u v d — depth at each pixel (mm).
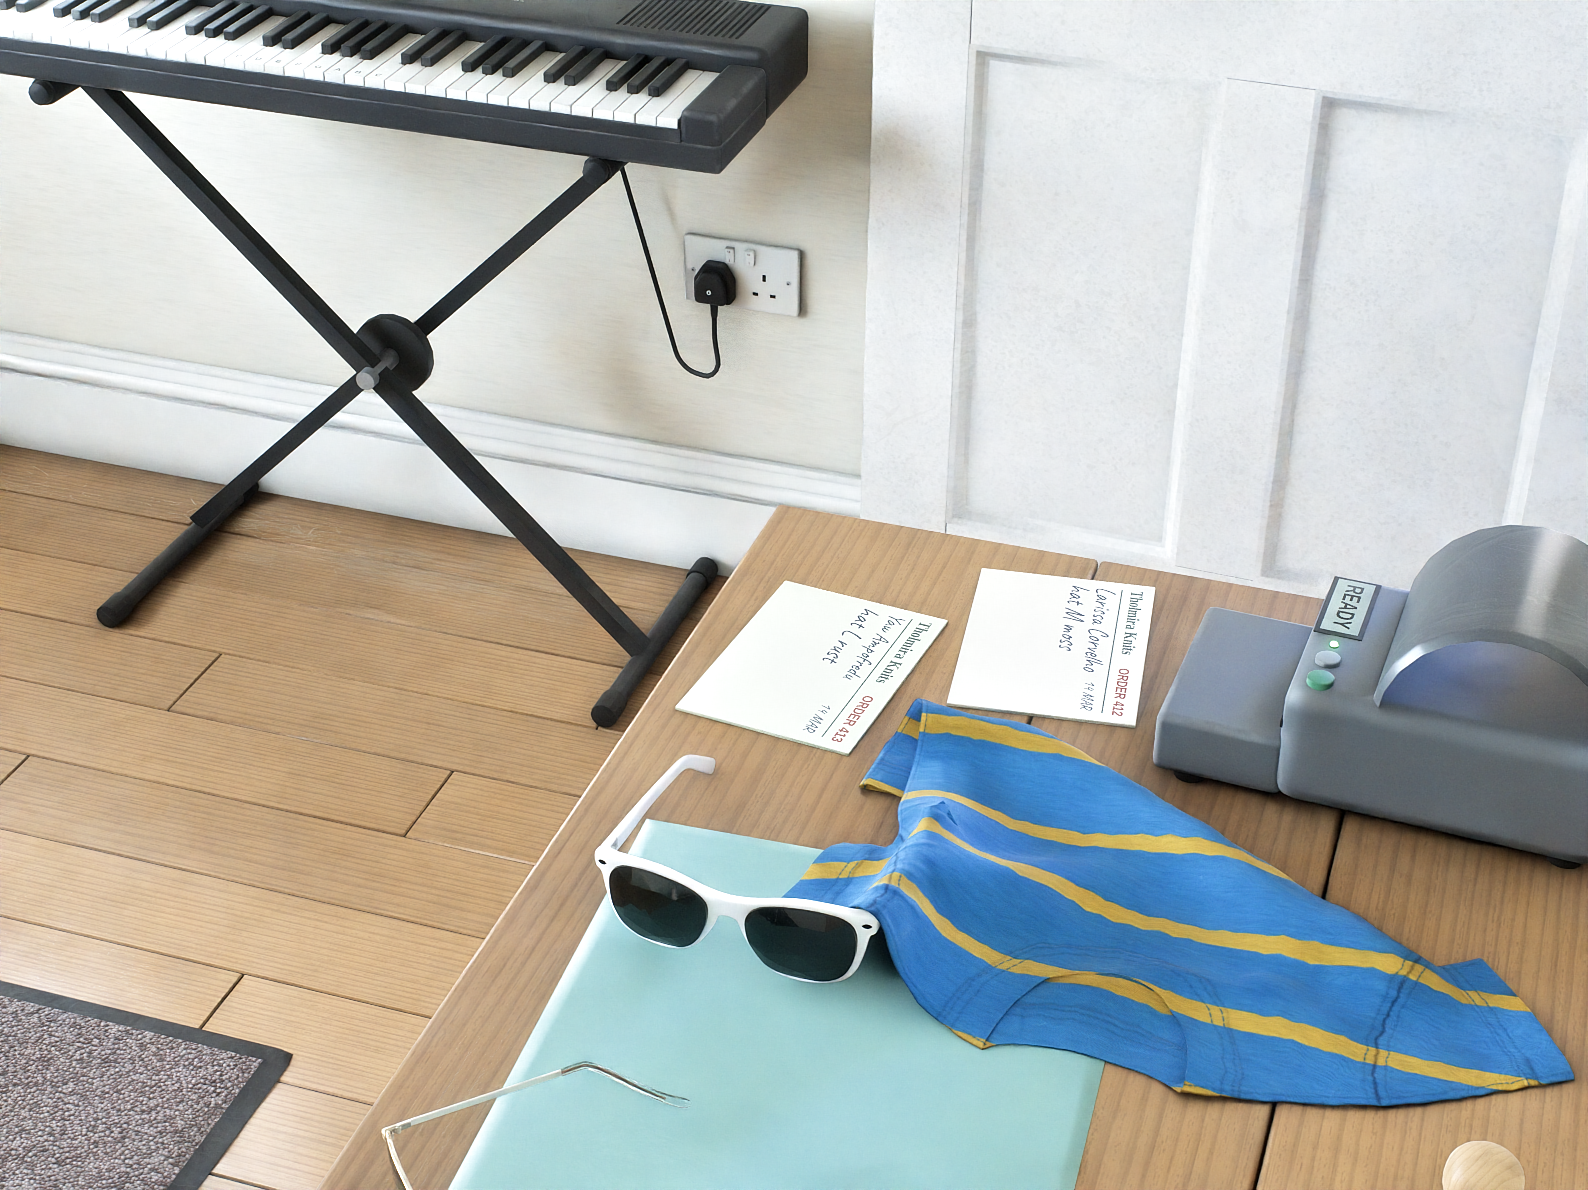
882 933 1226
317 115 2669
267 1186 2308
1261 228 2564
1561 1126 1119
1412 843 1292
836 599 1484
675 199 2993
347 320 3236
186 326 3324
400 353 2967
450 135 2630
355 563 3245
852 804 1316
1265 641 1380
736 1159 1095
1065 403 2760
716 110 2529
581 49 2681
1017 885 1227
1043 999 1178
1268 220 2558
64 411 3440
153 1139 2349
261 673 3025
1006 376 2769
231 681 3010
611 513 3232
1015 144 2627
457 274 3146
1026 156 2630
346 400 3087
